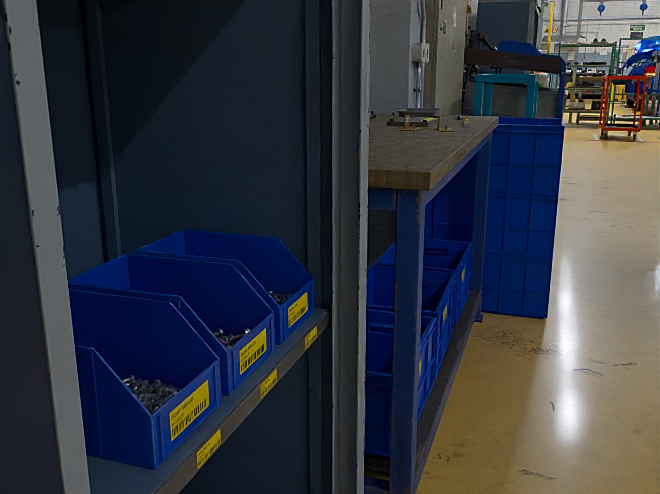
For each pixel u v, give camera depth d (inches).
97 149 49.47
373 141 69.07
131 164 48.83
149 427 27.00
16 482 21.22
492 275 111.36
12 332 19.65
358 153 43.23
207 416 31.35
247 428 51.38
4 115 17.76
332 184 42.72
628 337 103.18
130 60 46.71
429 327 70.20
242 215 46.89
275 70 43.42
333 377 46.26
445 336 85.13
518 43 158.37
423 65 118.93
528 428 77.30
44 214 18.65
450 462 70.67
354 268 45.36
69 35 46.02
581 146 347.55
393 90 113.25
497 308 112.50
